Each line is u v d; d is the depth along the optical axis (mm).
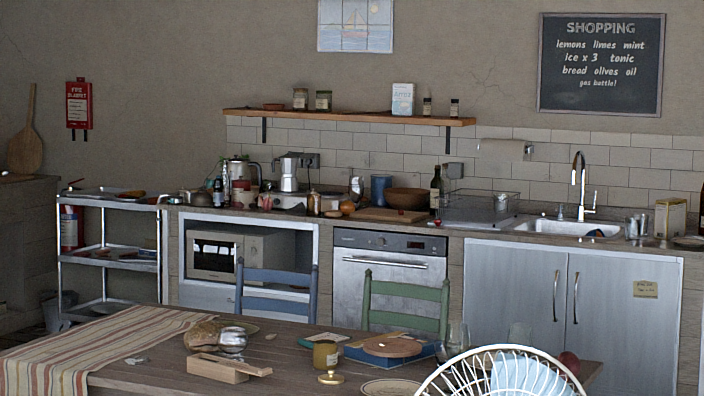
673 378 5080
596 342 5208
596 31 5709
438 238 5481
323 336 4039
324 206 5857
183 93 6775
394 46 6186
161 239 6958
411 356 3750
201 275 6074
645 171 5696
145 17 6825
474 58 6007
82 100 7036
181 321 4184
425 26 6099
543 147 5898
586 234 5496
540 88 5853
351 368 3685
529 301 5318
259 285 5934
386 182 6142
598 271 5167
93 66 7022
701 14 5510
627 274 5114
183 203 6136
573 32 5758
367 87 6279
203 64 6695
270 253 5973
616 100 5707
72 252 6843
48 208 7175
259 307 4692
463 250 5449
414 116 6045
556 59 5809
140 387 3486
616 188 5766
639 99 5660
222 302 6019
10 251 7047
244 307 4709
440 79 6098
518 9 5879
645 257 5092
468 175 6085
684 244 5070
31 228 7044
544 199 5927
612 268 5139
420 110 6165
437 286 5515
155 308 4432
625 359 5162
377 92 6258
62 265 7297
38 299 7149
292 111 6284
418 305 5568
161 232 6298
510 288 5350
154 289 7022
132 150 6972
